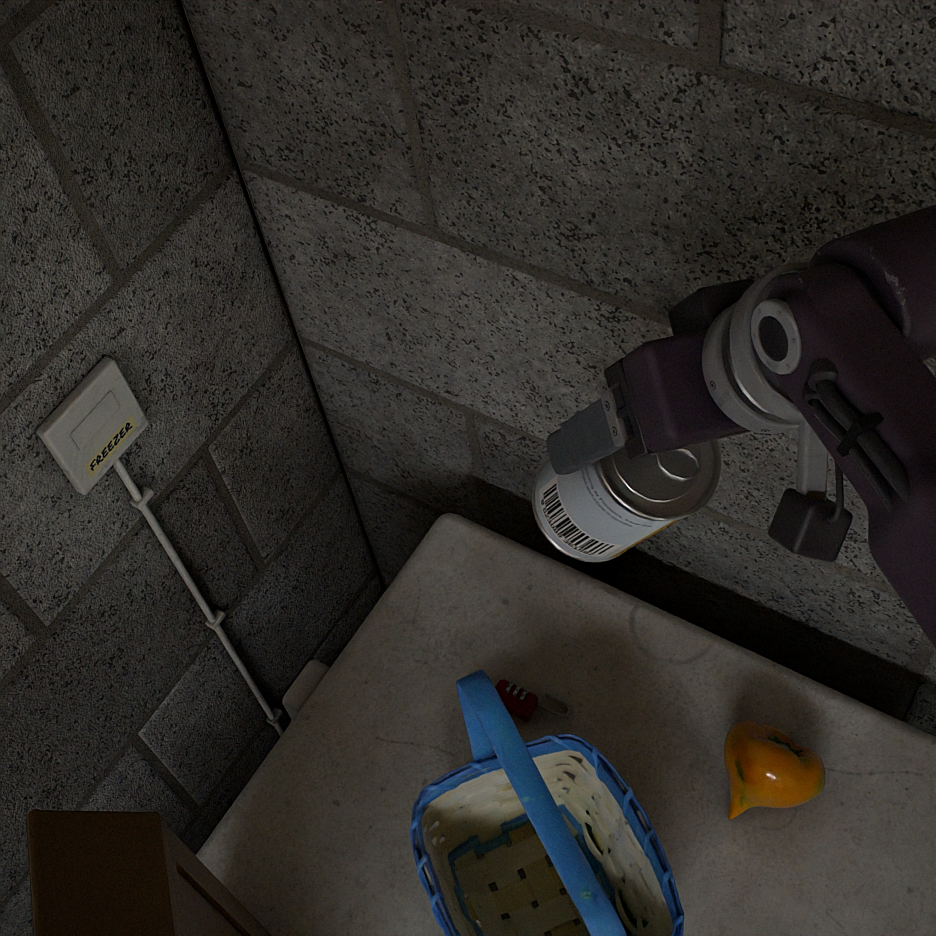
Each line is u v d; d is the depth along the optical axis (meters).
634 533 0.711
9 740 1.094
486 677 0.810
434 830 0.924
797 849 0.954
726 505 1.043
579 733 1.027
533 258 0.925
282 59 0.906
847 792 0.973
